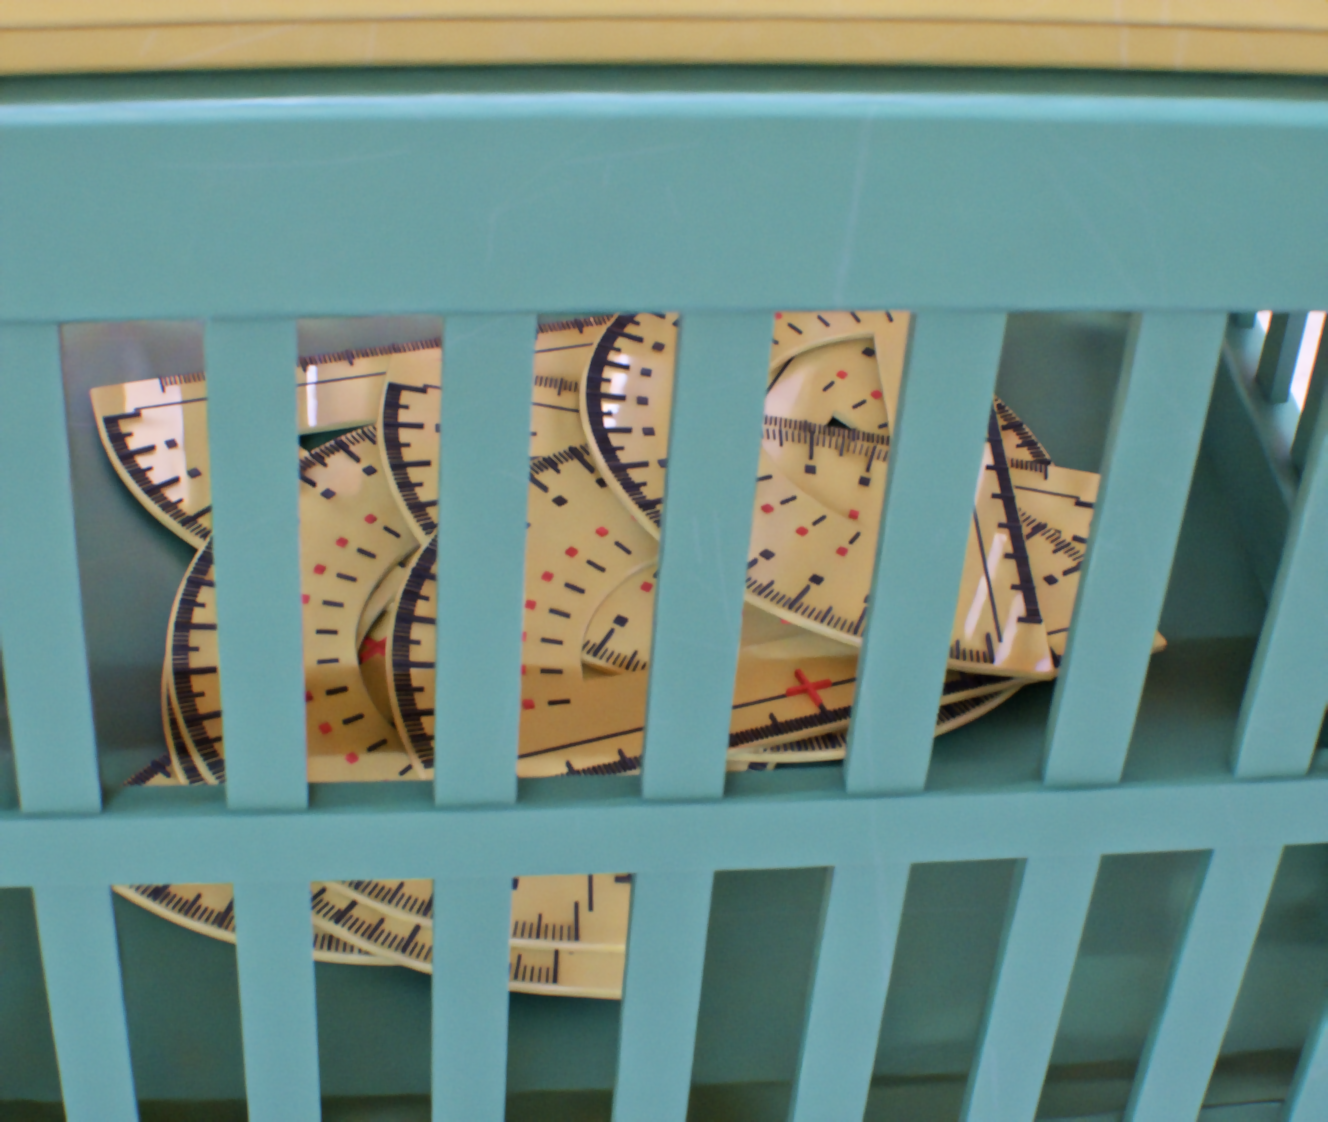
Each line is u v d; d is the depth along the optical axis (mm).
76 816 346
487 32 284
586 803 355
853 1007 387
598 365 573
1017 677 515
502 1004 378
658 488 542
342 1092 447
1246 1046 467
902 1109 452
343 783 354
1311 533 339
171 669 507
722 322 309
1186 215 302
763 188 294
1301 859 502
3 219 285
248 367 305
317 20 281
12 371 302
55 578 321
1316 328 892
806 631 526
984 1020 397
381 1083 449
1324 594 346
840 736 509
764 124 289
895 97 290
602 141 288
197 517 546
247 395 308
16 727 336
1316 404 540
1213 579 560
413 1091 448
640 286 301
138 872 353
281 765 345
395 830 353
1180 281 308
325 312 298
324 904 469
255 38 281
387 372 567
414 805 352
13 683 331
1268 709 358
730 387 315
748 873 490
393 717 490
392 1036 456
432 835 354
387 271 296
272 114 282
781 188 294
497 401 312
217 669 507
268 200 288
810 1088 398
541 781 357
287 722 340
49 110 279
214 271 293
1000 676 521
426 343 594
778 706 506
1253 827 371
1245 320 586
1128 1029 468
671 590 333
